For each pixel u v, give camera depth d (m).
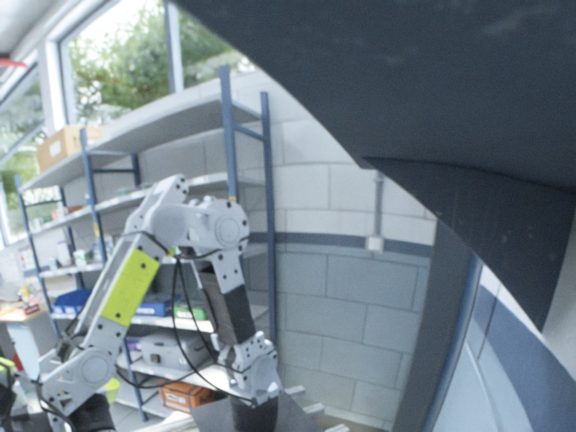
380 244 1.153
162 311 1.571
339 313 1.465
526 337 0.212
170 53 0.978
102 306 0.297
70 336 0.334
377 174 0.963
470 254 0.880
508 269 0.170
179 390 1.891
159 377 2.515
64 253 1.929
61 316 2.025
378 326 1.393
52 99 1.317
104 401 0.383
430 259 1.078
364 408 1.700
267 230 1.334
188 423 0.647
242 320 0.421
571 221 0.117
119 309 0.306
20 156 6.642
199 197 1.438
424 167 0.163
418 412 1.392
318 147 1.019
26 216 1.618
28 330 2.082
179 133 1.124
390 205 1.033
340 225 1.202
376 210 1.061
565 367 0.142
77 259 1.620
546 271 0.150
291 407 0.648
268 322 1.712
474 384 0.363
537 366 0.187
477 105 0.056
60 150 1.194
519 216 0.142
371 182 1.012
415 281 1.173
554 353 0.159
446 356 1.166
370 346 1.477
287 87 0.074
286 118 0.987
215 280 0.382
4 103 1.559
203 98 0.768
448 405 0.493
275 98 0.939
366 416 1.724
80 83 4.077
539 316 0.172
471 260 0.867
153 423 2.183
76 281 2.320
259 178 1.236
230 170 0.922
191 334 1.790
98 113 4.370
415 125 0.094
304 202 1.215
